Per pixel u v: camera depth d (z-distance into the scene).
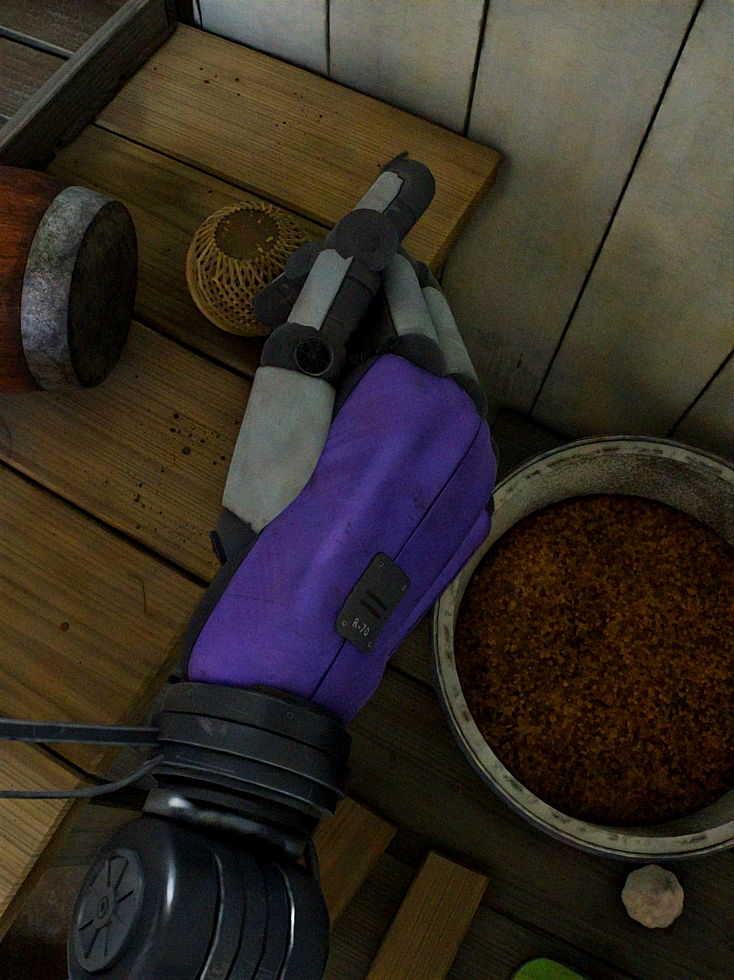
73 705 0.481
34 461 0.534
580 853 0.783
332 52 0.643
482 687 0.723
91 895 0.348
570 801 0.693
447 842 0.786
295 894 0.357
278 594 0.370
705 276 0.645
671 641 0.736
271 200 0.612
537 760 0.704
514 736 0.707
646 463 0.737
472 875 0.748
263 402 0.392
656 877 0.744
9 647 0.492
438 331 0.446
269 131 0.633
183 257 0.590
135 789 0.920
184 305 0.576
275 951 0.334
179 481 0.531
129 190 0.610
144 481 0.531
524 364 0.876
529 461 0.716
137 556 0.514
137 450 0.538
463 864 0.753
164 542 0.517
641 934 0.758
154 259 0.589
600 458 0.729
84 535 0.517
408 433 0.387
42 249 0.445
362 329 0.524
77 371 0.482
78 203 0.462
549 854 0.783
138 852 0.342
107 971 0.318
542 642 0.738
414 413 0.387
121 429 0.543
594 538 0.775
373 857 0.752
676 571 0.760
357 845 0.756
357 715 0.826
